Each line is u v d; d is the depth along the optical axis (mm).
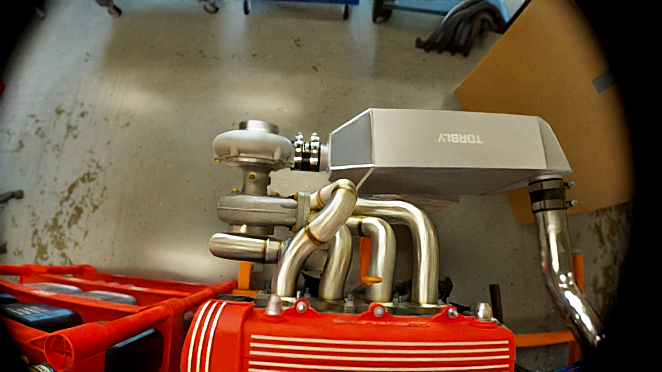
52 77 1760
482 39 1857
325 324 399
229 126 1685
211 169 1627
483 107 1553
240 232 667
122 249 1522
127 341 585
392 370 360
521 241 1558
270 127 695
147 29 1840
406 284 792
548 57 1061
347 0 1680
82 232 1537
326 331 378
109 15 1873
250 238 621
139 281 1419
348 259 539
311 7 1885
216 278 1498
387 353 368
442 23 1653
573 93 1010
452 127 655
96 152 1642
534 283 1506
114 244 1527
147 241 1534
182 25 1845
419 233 556
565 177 1182
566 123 1091
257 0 1895
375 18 1812
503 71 1325
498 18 1566
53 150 1643
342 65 1785
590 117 970
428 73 1783
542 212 667
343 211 495
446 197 929
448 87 1764
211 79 1753
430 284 519
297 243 530
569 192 1183
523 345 1294
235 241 614
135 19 1860
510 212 1594
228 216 636
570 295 575
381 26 1858
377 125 653
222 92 1734
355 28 1850
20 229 1531
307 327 383
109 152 1643
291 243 540
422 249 542
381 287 517
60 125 1681
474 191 878
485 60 1409
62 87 1742
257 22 1852
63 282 1073
